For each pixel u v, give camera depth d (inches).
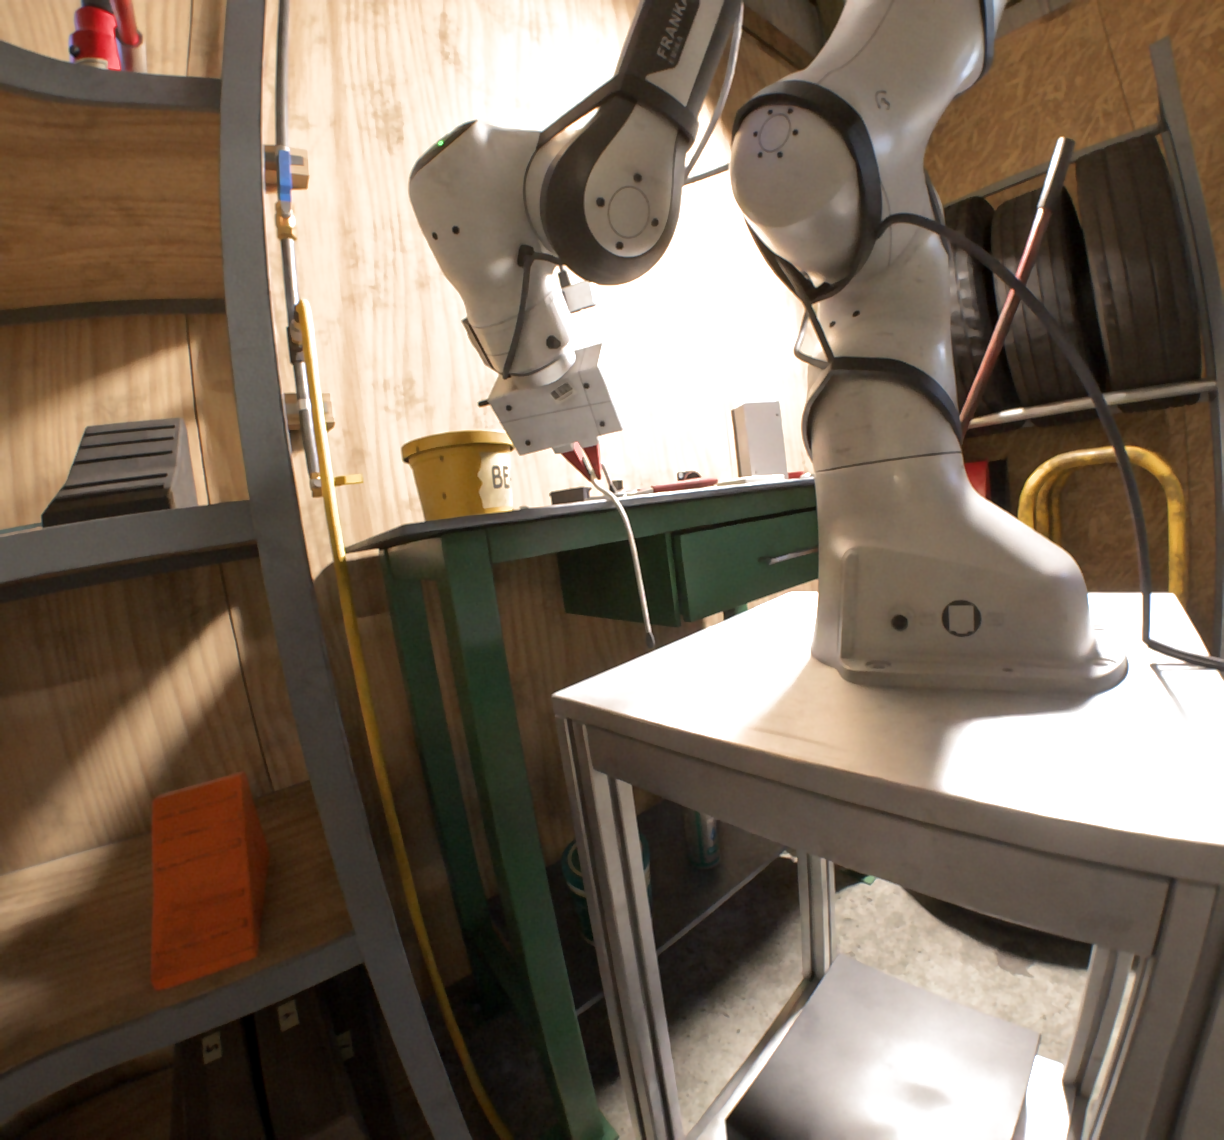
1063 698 9.86
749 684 14.10
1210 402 45.26
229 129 13.80
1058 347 44.86
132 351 24.76
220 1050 19.72
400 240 34.15
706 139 13.74
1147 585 9.71
